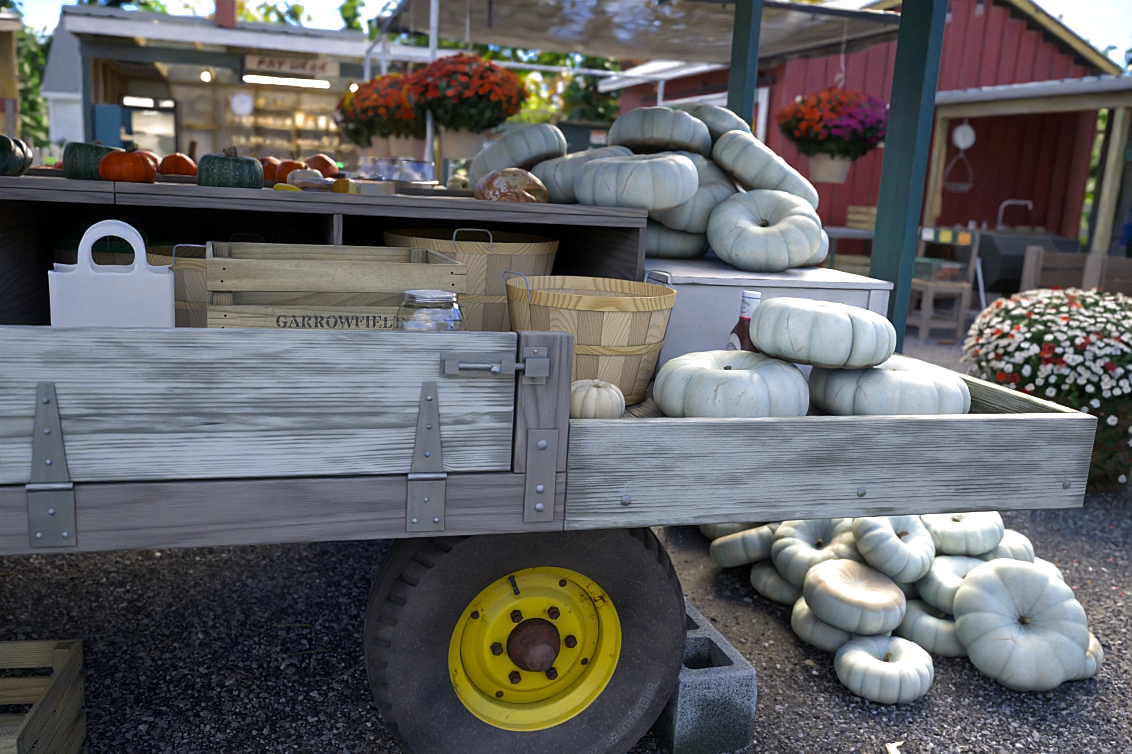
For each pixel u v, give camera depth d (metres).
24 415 1.361
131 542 1.436
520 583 1.941
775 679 2.548
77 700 1.904
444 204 2.252
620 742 1.984
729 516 1.697
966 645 2.602
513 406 1.551
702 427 1.647
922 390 1.956
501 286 2.420
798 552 2.919
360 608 2.806
